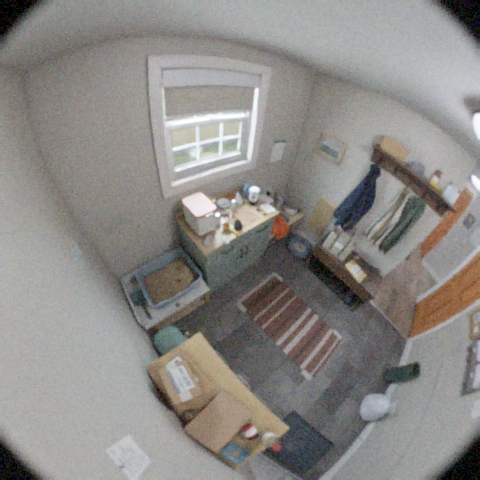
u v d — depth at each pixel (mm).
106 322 647
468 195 1386
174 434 392
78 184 724
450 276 1341
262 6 214
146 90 659
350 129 1356
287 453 805
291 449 837
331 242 1819
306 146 1875
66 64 253
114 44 344
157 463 177
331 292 2091
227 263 1660
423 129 754
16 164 232
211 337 1639
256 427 551
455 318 839
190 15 278
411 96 487
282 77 1100
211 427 514
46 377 133
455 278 1198
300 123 1690
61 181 628
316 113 1539
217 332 1681
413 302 1973
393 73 363
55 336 248
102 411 215
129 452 152
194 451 362
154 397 546
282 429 539
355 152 1447
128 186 991
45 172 488
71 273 532
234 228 1418
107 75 456
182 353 697
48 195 499
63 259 503
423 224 1122
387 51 217
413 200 1081
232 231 1390
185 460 267
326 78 1197
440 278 2189
